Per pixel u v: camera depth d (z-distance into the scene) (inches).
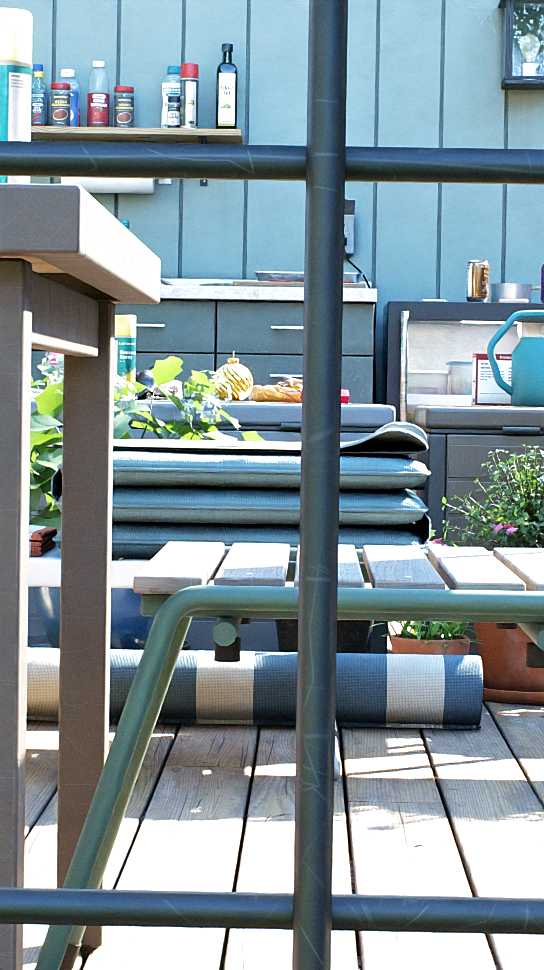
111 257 77.92
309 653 12.57
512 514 189.30
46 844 124.53
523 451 204.82
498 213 292.68
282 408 205.22
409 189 292.76
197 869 118.71
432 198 292.76
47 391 190.13
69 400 99.51
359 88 292.43
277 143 292.84
